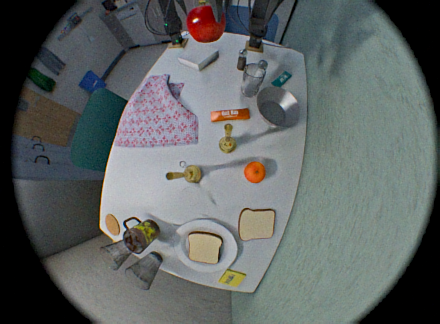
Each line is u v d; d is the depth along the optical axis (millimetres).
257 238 279
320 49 264
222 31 148
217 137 336
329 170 208
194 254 266
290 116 321
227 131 195
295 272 171
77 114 929
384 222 56
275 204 306
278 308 129
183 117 335
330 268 103
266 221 287
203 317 223
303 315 69
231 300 350
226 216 303
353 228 104
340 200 155
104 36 771
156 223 294
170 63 388
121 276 267
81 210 312
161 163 325
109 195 307
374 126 105
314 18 256
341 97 191
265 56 391
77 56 549
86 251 247
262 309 165
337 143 198
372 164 104
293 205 307
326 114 249
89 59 783
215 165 324
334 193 175
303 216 245
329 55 220
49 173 167
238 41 408
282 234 292
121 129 341
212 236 276
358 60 116
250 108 350
